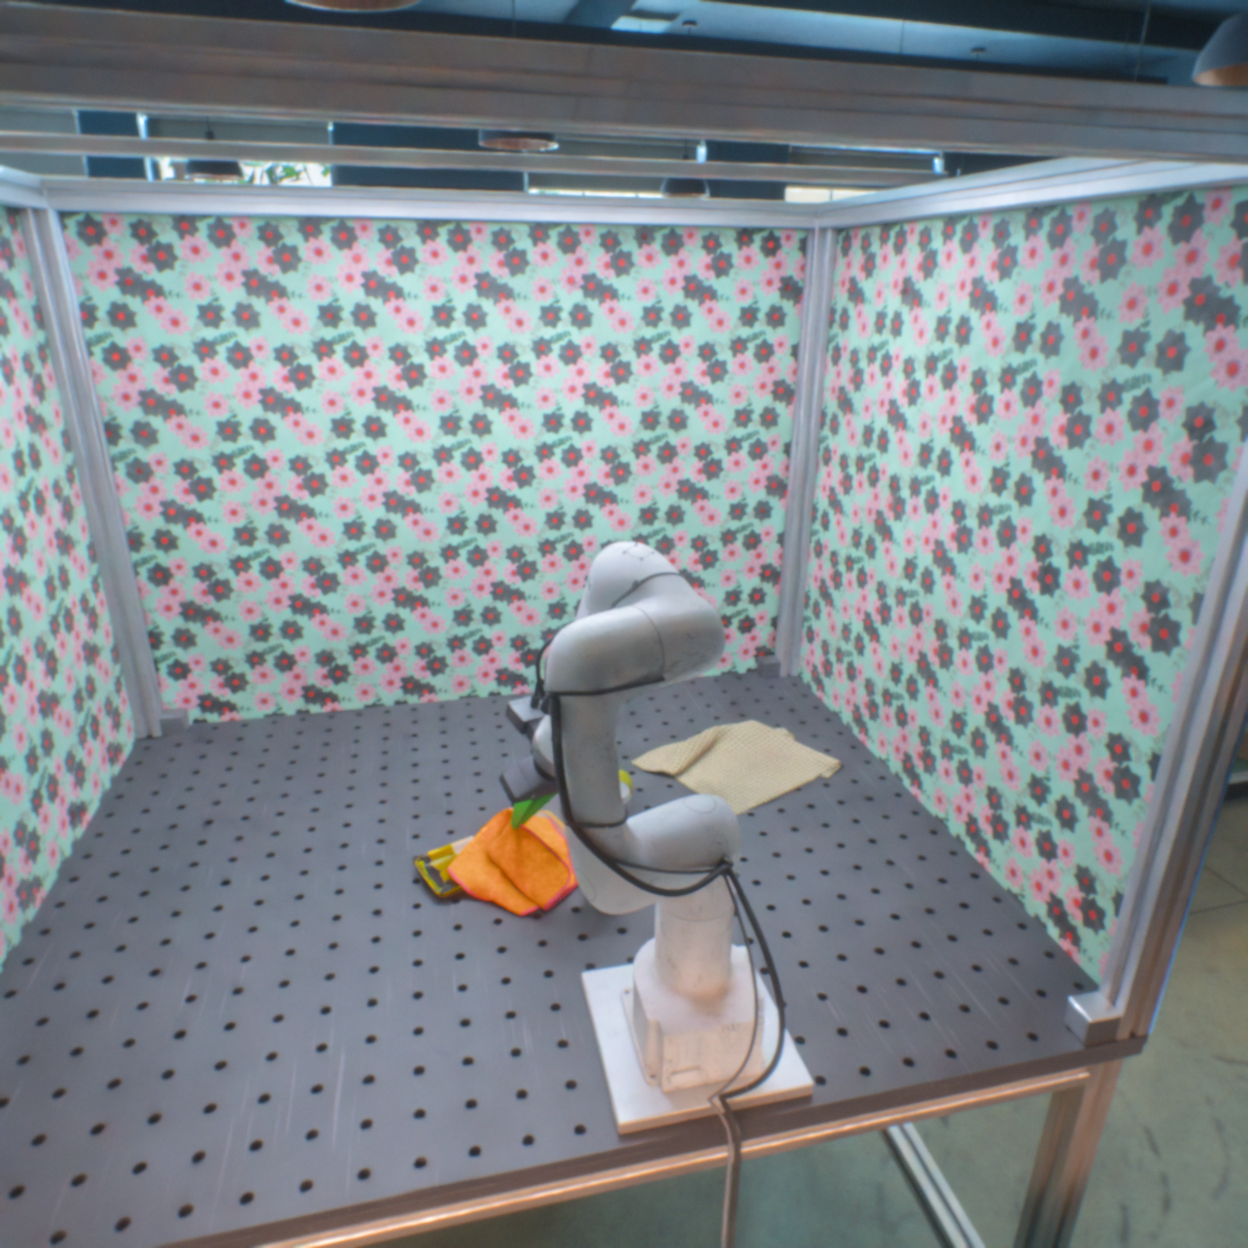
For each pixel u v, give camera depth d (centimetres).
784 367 161.6
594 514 163.3
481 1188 80.7
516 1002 99.4
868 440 146.1
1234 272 79.0
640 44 461.8
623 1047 91.9
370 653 163.0
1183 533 86.5
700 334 155.8
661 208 143.8
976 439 117.6
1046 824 109.7
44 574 122.7
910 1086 89.6
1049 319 102.4
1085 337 97.1
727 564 173.5
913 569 135.5
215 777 143.1
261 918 111.9
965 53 638.2
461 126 52.3
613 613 76.8
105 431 139.5
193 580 150.9
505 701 169.8
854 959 106.2
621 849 75.8
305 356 142.2
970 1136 169.5
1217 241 80.4
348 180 607.7
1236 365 79.5
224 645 156.2
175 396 140.0
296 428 145.9
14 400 117.7
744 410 162.8
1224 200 79.4
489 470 155.8
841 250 150.1
